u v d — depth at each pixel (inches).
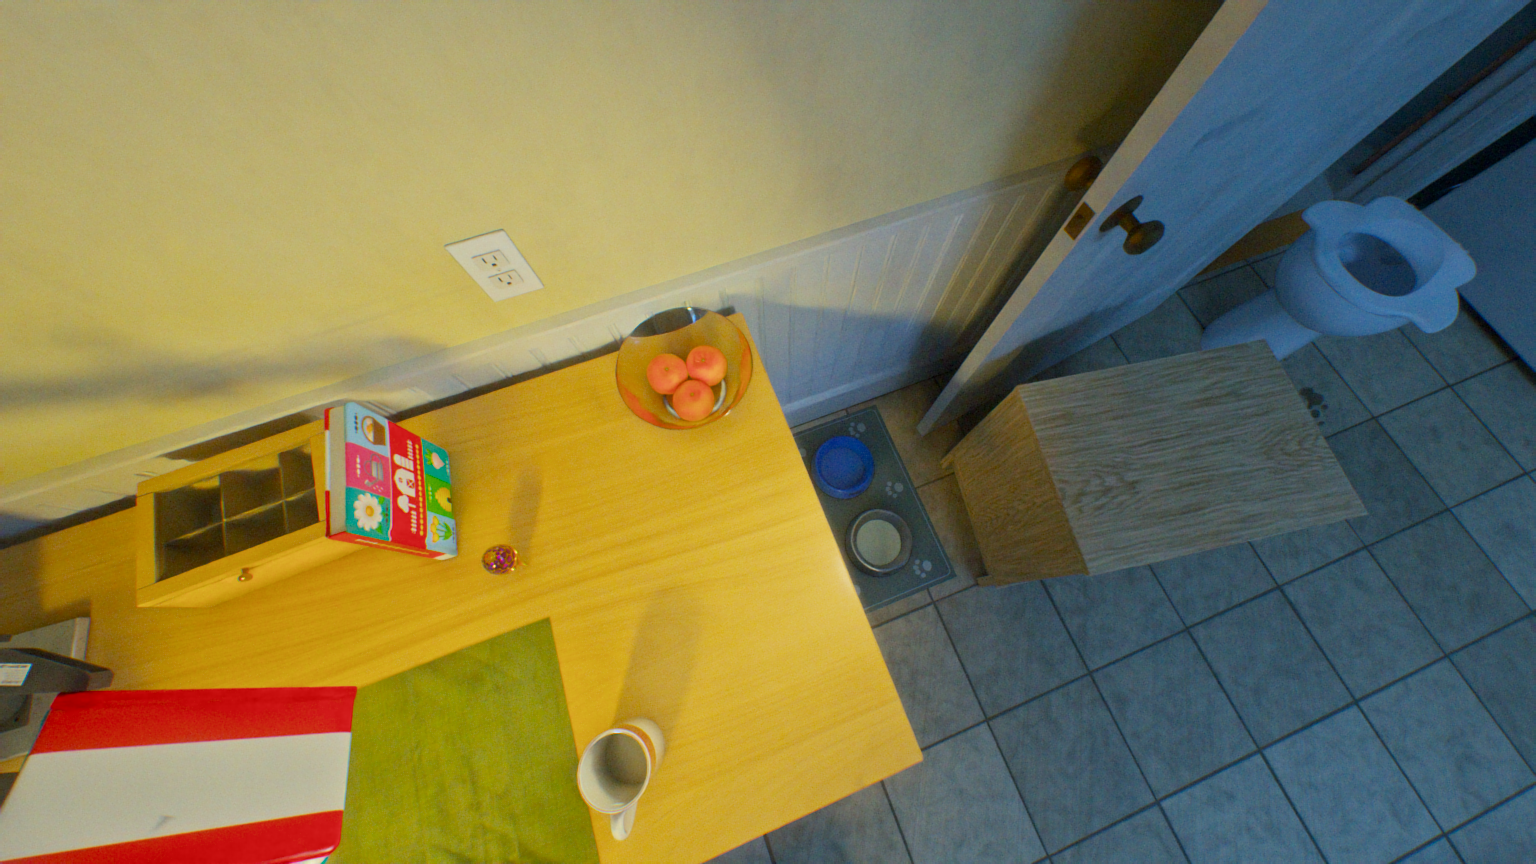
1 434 24.66
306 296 23.96
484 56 18.03
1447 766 52.81
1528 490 62.72
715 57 20.95
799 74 22.96
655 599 29.26
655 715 27.30
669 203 26.80
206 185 18.48
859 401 65.24
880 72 24.37
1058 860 49.87
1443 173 68.57
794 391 55.55
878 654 28.40
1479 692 55.14
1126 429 40.99
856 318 45.54
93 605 28.89
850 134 27.05
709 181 26.46
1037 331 46.40
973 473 53.97
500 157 21.43
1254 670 55.71
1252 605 57.98
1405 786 52.23
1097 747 53.13
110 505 31.77
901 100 26.28
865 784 26.34
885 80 24.86
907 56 24.12
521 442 32.33
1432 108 69.85
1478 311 69.06
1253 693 54.95
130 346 23.00
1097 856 50.01
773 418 33.02
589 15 18.07
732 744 26.89
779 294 37.71
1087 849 50.19
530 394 33.43
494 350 31.13
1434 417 65.83
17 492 27.47
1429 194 77.60
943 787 51.82
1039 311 39.85
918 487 62.23
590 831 25.52
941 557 59.27
